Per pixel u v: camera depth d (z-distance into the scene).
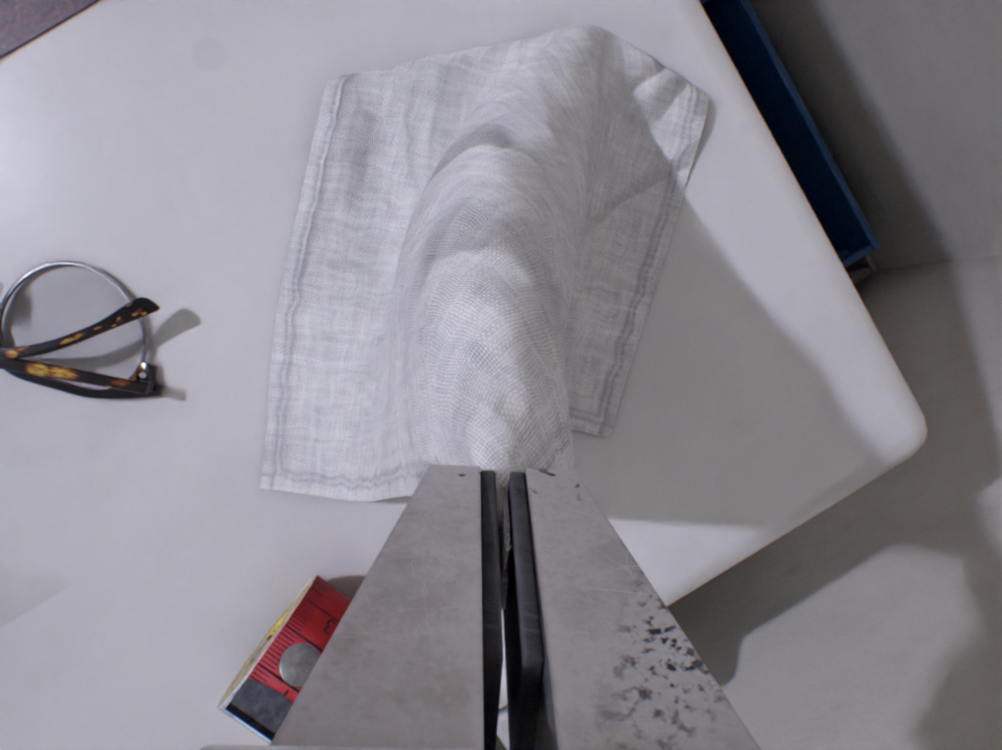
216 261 0.286
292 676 0.241
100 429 0.288
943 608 0.386
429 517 0.089
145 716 0.297
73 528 0.290
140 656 0.295
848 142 0.995
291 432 0.290
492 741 0.076
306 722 0.061
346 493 0.274
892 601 0.412
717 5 0.990
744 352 0.302
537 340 0.134
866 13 0.836
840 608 0.431
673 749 0.061
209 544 0.293
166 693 0.296
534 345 0.132
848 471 0.308
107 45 0.278
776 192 0.298
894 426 0.308
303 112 0.284
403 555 0.082
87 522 0.290
